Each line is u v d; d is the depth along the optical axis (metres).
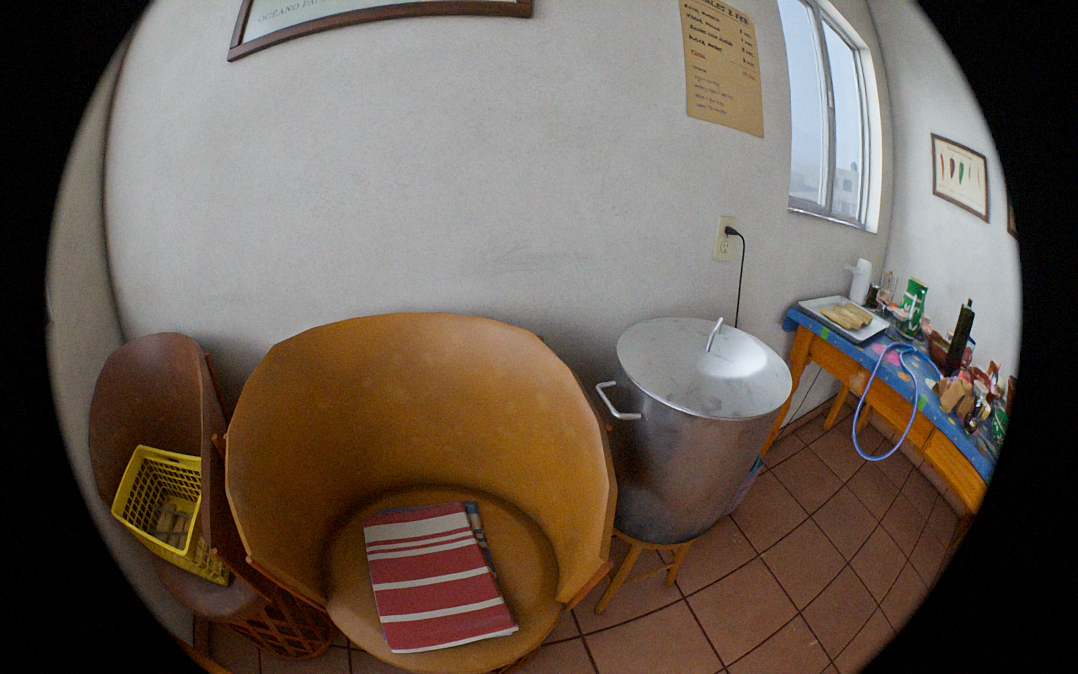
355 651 0.488
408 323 0.591
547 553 0.556
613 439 0.574
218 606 0.219
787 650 0.372
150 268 0.419
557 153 0.614
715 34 0.567
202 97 0.344
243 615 0.253
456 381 0.624
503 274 0.679
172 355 0.449
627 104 0.605
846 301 0.934
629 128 0.626
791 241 0.864
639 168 0.664
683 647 0.544
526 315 0.724
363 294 0.619
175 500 0.385
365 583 0.434
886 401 0.536
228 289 0.523
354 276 0.602
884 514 0.673
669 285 0.790
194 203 0.430
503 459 0.647
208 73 0.325
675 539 0.525
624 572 0.643
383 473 0.659
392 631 0.340
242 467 0.348
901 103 0.725
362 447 0.617
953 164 0.479
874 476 0.905
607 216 0.687
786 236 0.850
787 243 0.862
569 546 0.484
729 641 0.512
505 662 0.337
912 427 0.419
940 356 0.453
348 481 0.599
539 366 0.540
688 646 0.543
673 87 0.608
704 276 0.810
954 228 0.599
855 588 0.440
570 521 0.492
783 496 1.018
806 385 1.239
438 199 0.594
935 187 0.678
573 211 0.666
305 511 0.476
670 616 0.666
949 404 0.294
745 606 0.619
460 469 0.700
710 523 0.525
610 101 0.595
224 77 0.351
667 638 0.591
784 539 0.822
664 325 0.603
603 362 0.823
